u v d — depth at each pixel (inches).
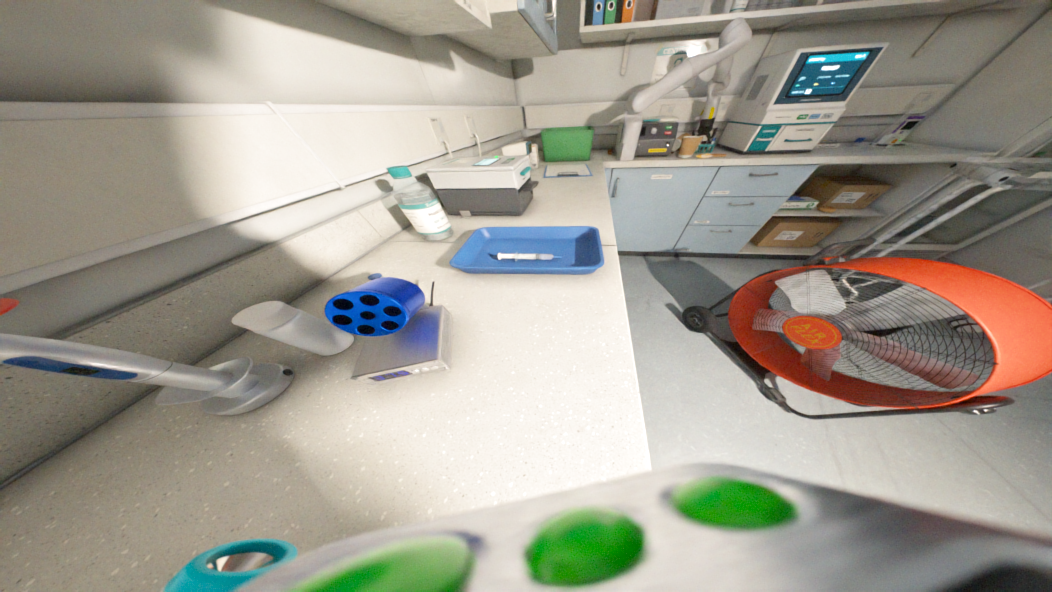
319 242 16.59
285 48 14.18
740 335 43.71
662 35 44.62
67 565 6.33
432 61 26.83
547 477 7.43
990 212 53.54
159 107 9.55
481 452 8.05
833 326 28.75
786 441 33.97
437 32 22.38
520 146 30.77
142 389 10.22
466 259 17.83
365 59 19.10
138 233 9.31
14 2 7.56
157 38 10.06
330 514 6.94
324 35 16.12
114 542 6.65
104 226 8.64
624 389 9.64
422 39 25.02
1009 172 30.13
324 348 10.96
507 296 14.77
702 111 51.87
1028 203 48.67
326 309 8.23
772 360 40.31
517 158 24.38
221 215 11.43
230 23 12.00
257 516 6.97
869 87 48.85
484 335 12.27
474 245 19.30
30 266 7.53
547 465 7.68
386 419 9.06
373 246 20.91
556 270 15.66
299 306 14.80
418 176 26.24
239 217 12.05
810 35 43.77
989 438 33.28
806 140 45.05
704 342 48.49
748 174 49.38
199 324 11.61
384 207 21.69
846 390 31.99
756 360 40.53
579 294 14.65
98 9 8.83
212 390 8.80
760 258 72.70
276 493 7.38
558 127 56.23
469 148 36.72
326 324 10.92
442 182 23.10
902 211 52.80
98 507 7.28
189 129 10.28
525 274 16.67
